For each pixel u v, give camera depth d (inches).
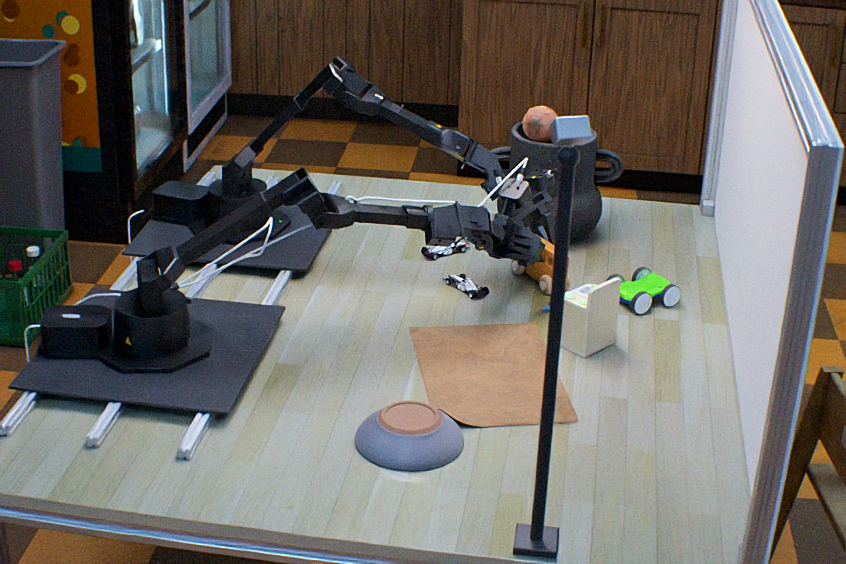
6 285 149.46
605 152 106.47
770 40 74.77
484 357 89.65
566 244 62.63
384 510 73.35
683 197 201.75
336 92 98.25
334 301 96.95
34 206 165.62
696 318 95.82
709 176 113.77
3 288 149.69
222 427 80.79
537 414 83.02
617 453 79.15
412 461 76.90
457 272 102.01
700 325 94.81
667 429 81.74
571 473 77.10
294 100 100.29
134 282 99.05
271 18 224.12
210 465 76.94
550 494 75.10
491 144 201.70
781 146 75.37
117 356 85.69
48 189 166.64
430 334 92.50
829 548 120.86
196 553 118.67
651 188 204.10
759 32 90.01
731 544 70.88
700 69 192.07
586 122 60.12
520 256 93.43
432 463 77.15
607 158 106.73
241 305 93.67
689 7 188.22
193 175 205.08
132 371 84.39
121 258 176.42
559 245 62.64
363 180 119.34
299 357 89.13
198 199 106.11
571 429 81.56
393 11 221.05
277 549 72.82
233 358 86.61
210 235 85.29
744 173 93.24
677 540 71.20
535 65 195.36
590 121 197.79
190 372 84.77
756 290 81.41
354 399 84.29
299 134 223.60
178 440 79.29
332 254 104.50
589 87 195.50
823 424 93.97
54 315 86.89
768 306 75.43
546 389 66.17
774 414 63.27
